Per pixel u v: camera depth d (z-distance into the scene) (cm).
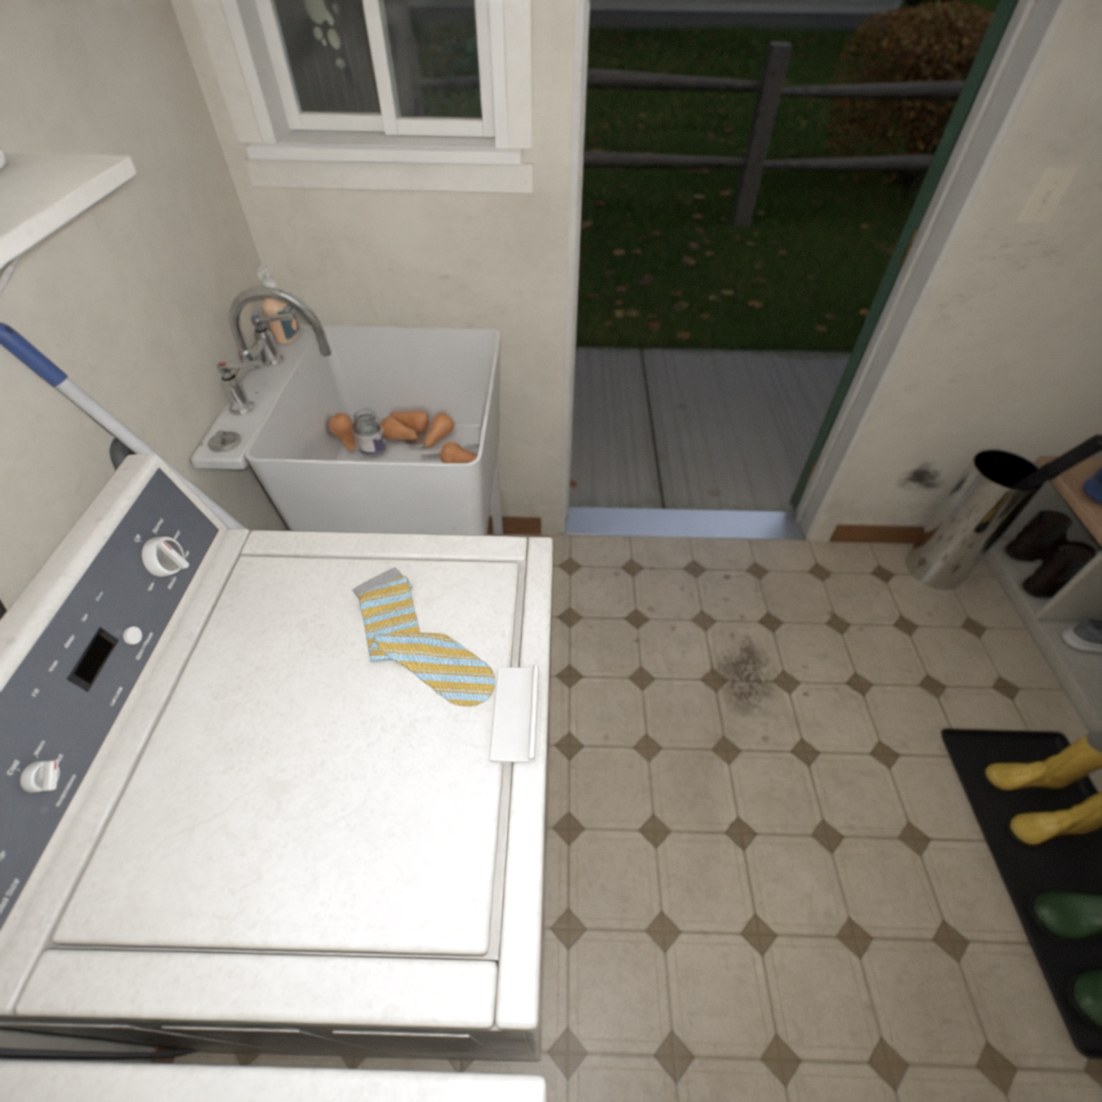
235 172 142.8
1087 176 139.4
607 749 175.7
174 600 93.6
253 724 82.9
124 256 109.3
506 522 227.7
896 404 185.8
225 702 85.0
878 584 217.9
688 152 546.4
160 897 68.9
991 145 135.6
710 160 404.4
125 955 65.3
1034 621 198.3
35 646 72.9
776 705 185.6
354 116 142.2
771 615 208.2
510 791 84.5
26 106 89.0
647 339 324.1
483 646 91.6
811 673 193.2
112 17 105.4
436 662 89.2
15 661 70.8
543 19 121.2
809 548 229.3
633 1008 135.7
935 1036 133.1
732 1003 136.5
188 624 93.8
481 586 99.3
